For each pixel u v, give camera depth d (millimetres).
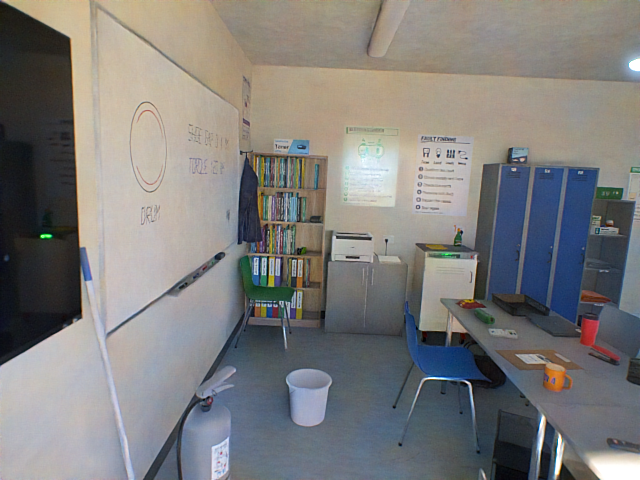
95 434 1610
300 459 2429
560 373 1817
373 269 4213
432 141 4497
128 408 1883
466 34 3206
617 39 3162
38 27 1082
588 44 3302
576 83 4405
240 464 2364
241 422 2760
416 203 4597
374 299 4303
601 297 4389
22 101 1038
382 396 3173
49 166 1150
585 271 4686
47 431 1320
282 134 4514
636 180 4536
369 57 3941
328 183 4588
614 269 4353
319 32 3316
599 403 1754
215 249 3214
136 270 1865
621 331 2839
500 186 4127
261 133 4515
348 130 4489
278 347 3978
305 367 3591
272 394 3128
